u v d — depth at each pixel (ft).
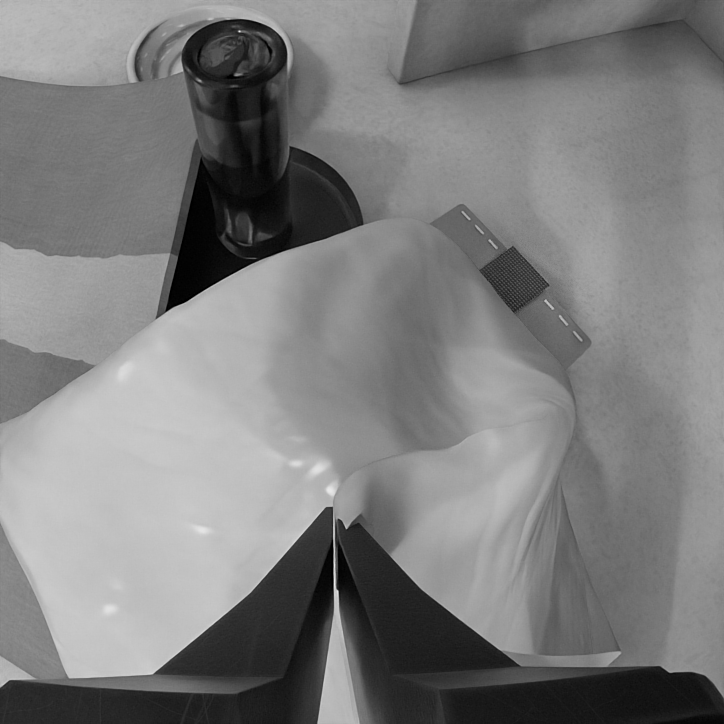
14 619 0.656
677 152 1.108
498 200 1.014
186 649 0.228
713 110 1.173
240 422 0.443
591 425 0.875
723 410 0.904
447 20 0.983
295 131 1.032
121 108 0.927
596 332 0.935
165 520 0.481
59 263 0.834
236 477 0.455
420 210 0.990
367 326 0.475
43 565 0.514
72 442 0.478
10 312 0.825
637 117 1.133
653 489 0.845
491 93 1.112
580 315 0.944
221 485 0.460
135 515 0.481
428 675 0.202
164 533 0.487
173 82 0.877
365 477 0.391
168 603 0.535
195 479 0.462
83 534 0.495
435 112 1.078
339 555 0.342
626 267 0.988
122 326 0.703
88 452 0.473
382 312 0.485
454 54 1.079
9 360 0.780
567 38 1.179
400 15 0.974
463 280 0.567
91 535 0.494
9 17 1.101
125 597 0.523
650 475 0.853
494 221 0.996
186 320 0.452
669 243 1.018
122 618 0.529
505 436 0.418
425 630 0.243
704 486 0.853
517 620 0.515
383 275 0.490
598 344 0.927
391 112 1.068
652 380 0.912
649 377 0.914
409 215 0.985
